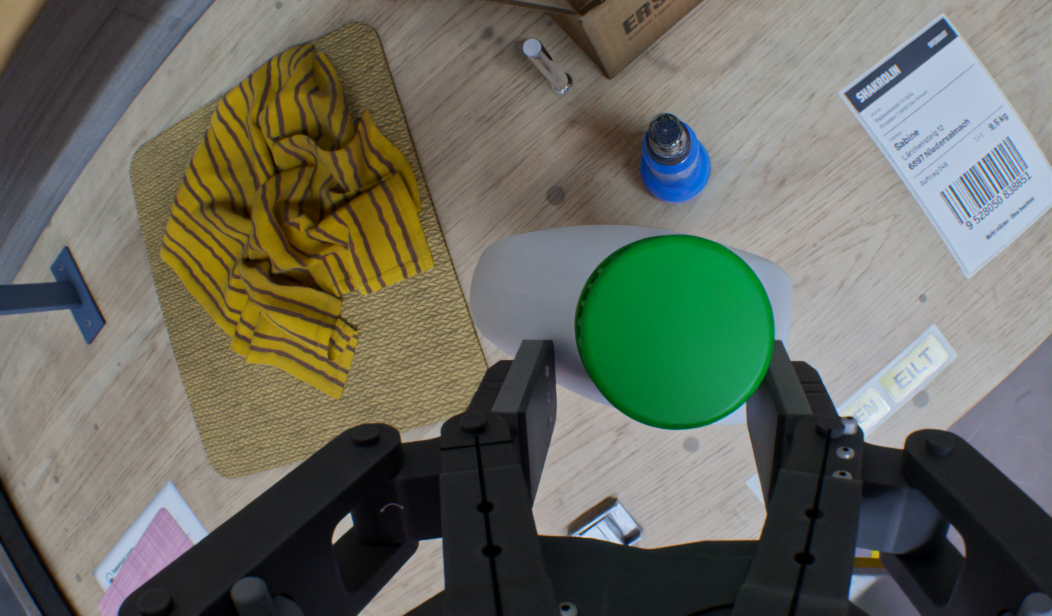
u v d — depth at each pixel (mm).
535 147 469
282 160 492
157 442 572
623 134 453
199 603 75
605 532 454
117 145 572
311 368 516
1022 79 378
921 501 94
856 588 506
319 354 513
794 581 68
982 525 76
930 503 93
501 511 85
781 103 425
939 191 399
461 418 116
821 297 424
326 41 503
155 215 555
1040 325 383
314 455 110
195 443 559
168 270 553
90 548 612
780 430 115
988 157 388
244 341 518
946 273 401
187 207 530
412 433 502
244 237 519
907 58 399
